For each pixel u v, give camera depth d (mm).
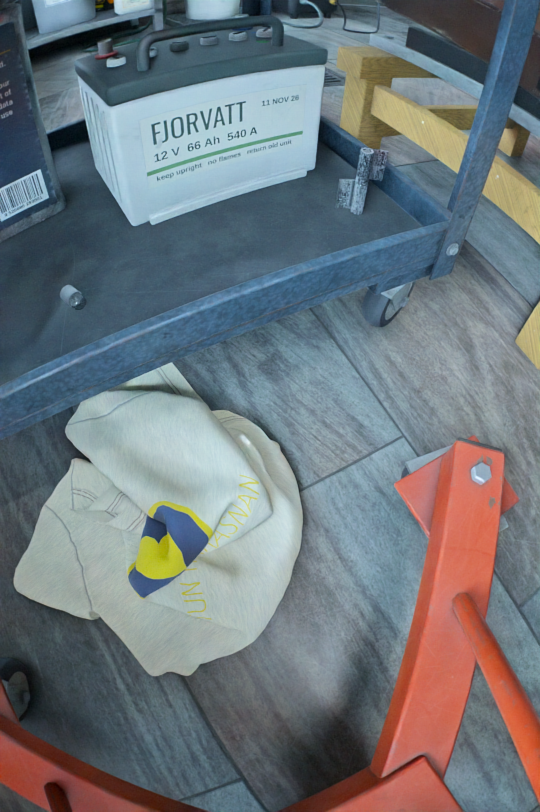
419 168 870
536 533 479
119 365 360
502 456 364
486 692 384
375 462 523
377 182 521
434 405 565
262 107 422
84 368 340
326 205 495
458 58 508
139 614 415
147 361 375
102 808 206
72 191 509
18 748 221
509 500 386
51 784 207
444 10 426
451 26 439
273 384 571
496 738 353
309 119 465
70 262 437
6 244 456
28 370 366
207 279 425
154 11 1296
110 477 459
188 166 439
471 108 800
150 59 363
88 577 428
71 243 453
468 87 524
